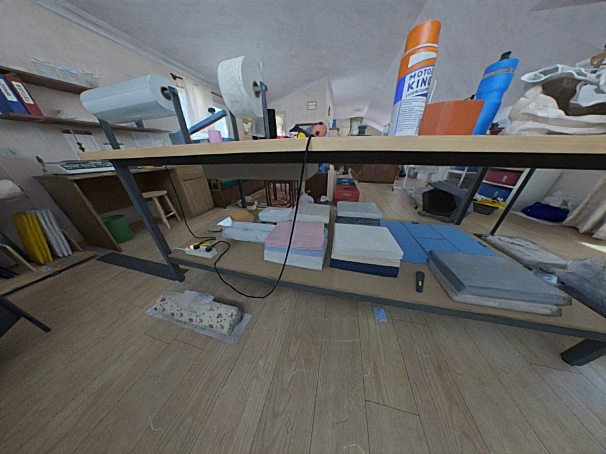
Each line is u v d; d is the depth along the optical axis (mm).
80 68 1337
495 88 419
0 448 417
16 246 1103
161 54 1873
